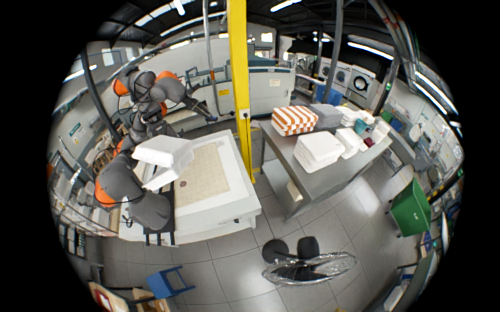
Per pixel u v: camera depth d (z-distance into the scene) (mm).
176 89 402
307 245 380
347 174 748
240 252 1152
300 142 766
